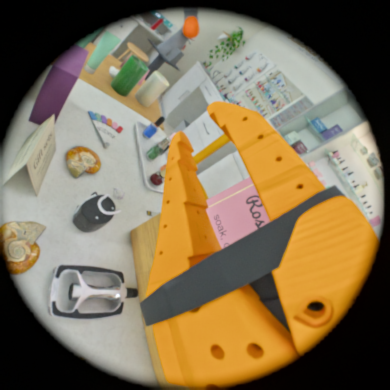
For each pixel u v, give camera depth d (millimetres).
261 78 2055
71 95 348
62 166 268
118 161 375
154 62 1620
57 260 205
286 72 1842
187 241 56
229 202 210
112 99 464
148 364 220
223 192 218
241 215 198
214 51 2455
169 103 2449
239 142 55
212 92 1928
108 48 409
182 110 2403
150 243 270
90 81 437
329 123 1464
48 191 234
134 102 573
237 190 206
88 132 344
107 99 445
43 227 193
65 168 271
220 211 216
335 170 1380
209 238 66
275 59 1964
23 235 172
